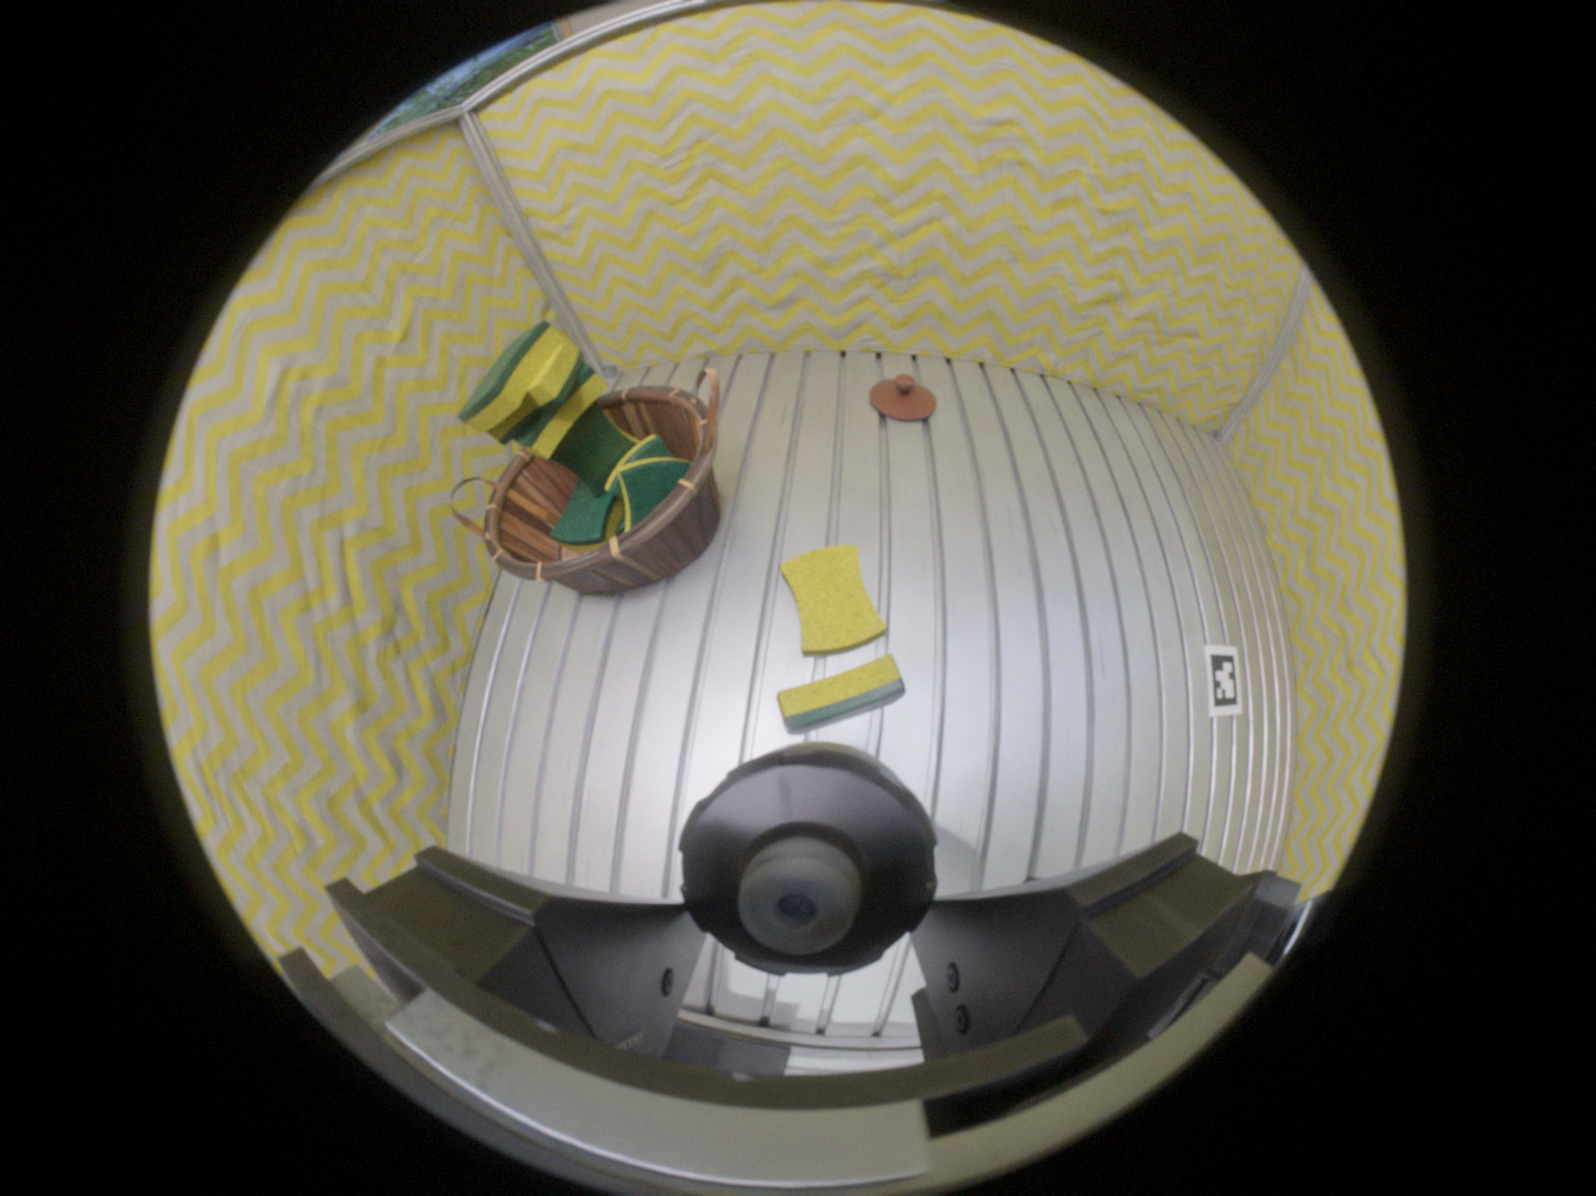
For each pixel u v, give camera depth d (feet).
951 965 0.171
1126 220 0.489
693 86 0.388
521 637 1.245
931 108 0.405
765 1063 0.483
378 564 0.801
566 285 1.259
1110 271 0.761
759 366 1.622
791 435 1.419
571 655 1.186
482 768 1.067
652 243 1.103
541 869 0.910
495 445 1.254
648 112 0.483
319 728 0.529
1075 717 0.884
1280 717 0.587
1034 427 1.338
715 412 0.915
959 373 1.456
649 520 0.930
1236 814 0.542
